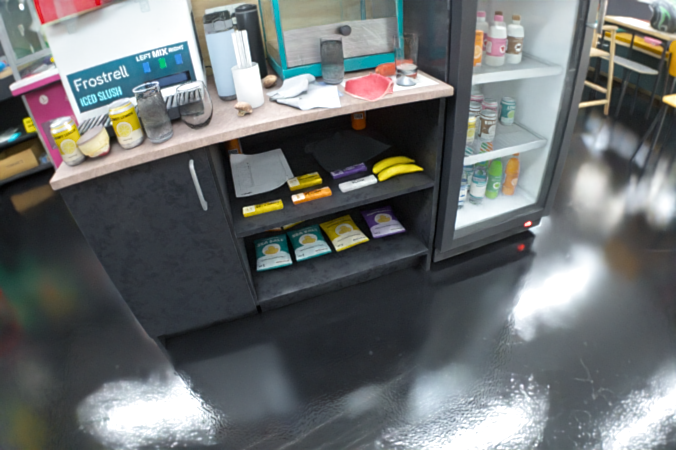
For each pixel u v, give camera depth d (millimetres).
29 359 1226
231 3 1195
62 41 791
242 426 1034
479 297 1352
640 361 1032
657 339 1081
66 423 1021
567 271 1400
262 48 1130
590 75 3496
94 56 848
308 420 1042
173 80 965
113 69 887
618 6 3259
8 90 2086
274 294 1298
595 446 855
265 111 934
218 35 907
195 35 1003
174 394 1124
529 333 1199
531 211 1461
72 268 1659
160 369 1202
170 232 985
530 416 969
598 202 1737
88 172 788
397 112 1342
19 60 1881
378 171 1260
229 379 1166
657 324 1129
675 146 2184
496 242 1578
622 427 877
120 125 800
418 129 1225
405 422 1012
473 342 1203
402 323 1298
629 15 3173
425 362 1165
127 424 1033
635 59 2990
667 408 880
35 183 2497
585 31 1015
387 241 1469
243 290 1197
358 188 1220
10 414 1025
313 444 981
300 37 1013
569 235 1566
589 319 1204
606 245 1488
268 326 1333
